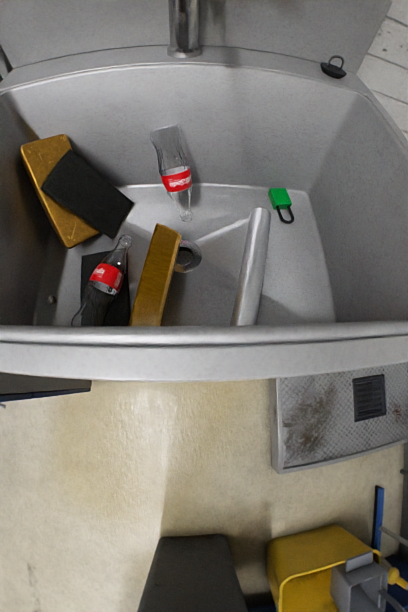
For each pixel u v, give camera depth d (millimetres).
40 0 158
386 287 272
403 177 217
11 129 249
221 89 265
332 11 189
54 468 810
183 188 370
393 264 256
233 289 407
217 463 875
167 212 443
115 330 131
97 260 395
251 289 366
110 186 386
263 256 388
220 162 409
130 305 388
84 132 314
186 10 175
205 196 459
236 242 433
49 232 408
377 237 282
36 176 290
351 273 351
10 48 203
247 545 768
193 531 779
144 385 947
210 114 307
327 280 423
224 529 789
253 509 821
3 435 821
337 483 861
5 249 287
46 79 215
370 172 274
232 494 838
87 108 272
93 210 371
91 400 911
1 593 572
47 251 405
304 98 269
